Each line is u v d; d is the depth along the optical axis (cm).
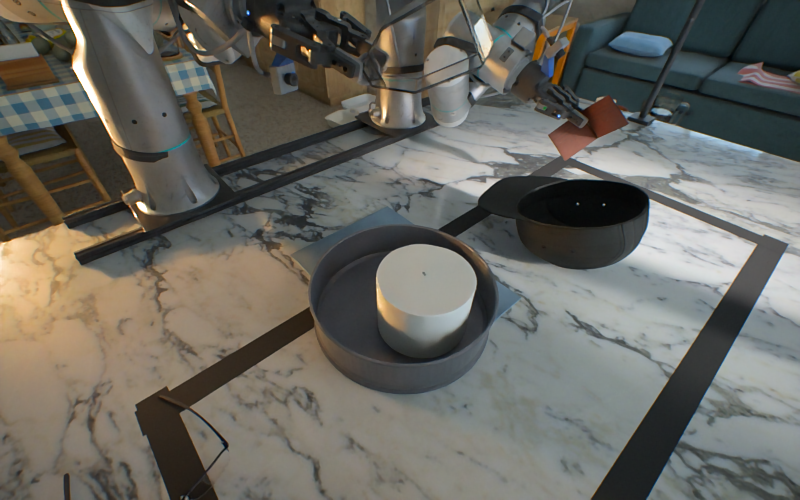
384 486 38.9
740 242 68.9
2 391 46.5
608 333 53.5
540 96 74.9
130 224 71.9
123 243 66.2
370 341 51.5
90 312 55.9
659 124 108.8
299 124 284.1
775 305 57.6
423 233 61.1
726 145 98.8
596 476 39.7
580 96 302.1
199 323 54.4
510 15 87.5
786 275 62.5
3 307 56.5
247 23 43.9
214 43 54.8
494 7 282.0
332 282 59.5
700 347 51.8
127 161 64.4
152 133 61.0
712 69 254.5
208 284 60.3
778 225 72.8
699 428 43.6
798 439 42.7
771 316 56.0
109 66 53.2
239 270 62.7
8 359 49.8
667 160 92.4
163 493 38.3
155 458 40.8
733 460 41.0
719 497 38.4
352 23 46.0
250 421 43.9
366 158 92.3
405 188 82.1
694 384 47.7
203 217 73.5
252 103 315.8
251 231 70.5
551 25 238.4
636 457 41.1
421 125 101.0
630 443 42.2
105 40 51.0
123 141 61.0
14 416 44.2
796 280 61.7
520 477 39.6
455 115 92.1
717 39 266.9
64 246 67.0
